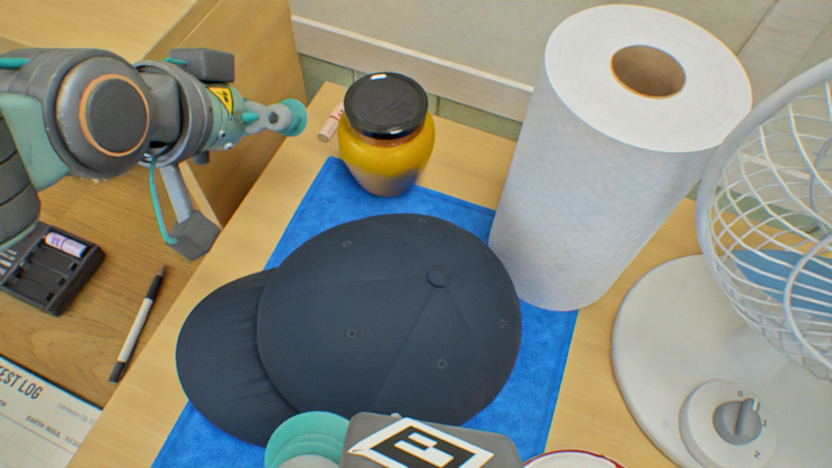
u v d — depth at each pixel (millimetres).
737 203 541
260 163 615
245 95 535
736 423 397
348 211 535
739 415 397
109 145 281
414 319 346
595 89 313
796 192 498
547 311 489
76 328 589
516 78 525
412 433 96
